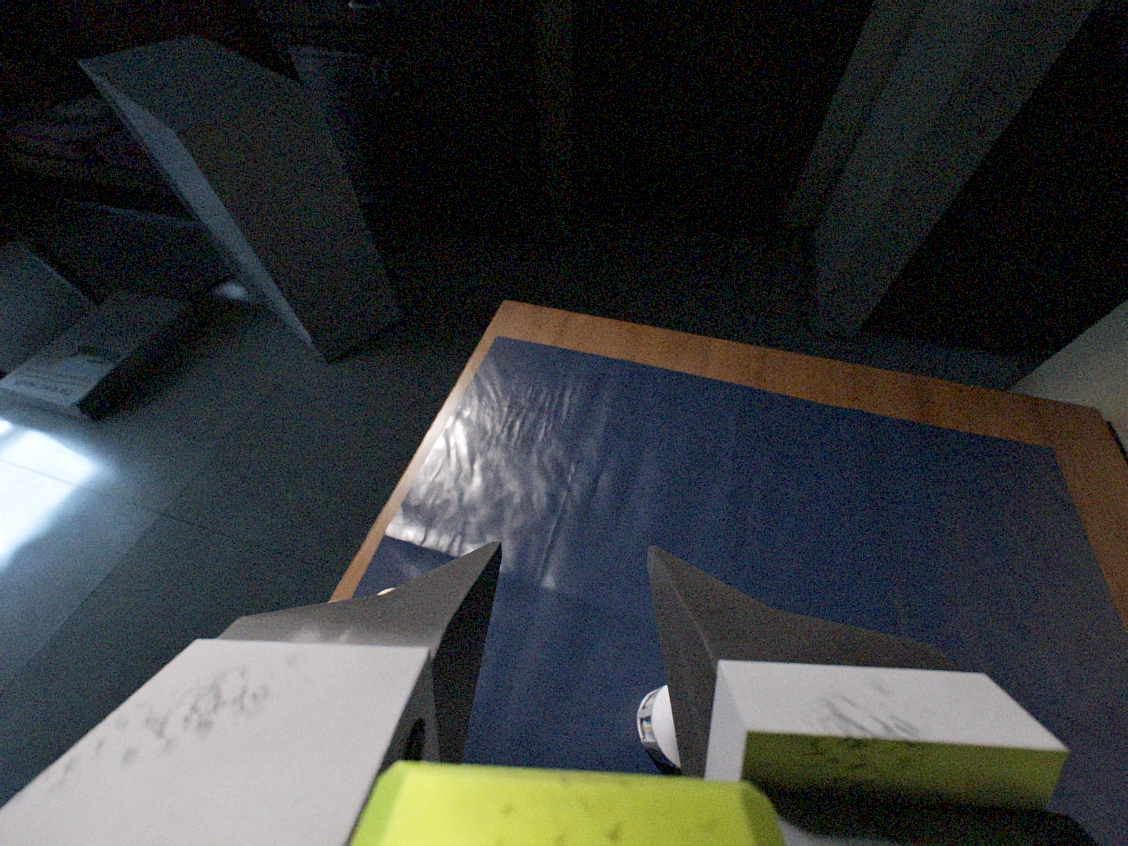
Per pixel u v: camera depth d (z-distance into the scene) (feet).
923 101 3.902
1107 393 1.734
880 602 1.292
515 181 5.984
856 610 1.284
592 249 6.591
